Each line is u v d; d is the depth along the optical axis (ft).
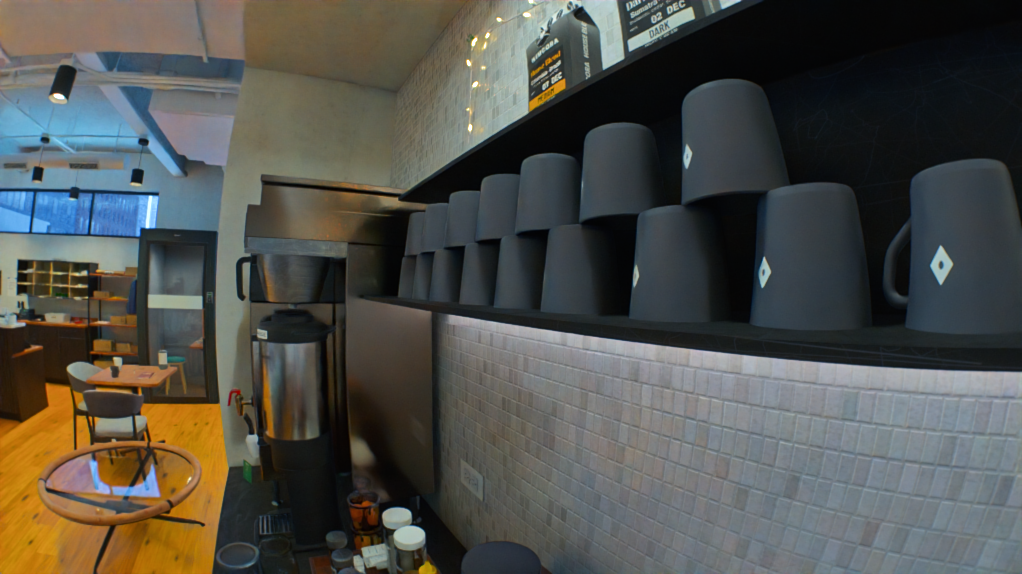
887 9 0.514
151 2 3.462
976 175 0.297
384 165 5.070
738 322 0.785
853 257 0.547
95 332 12.201
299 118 4.452
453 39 3.481
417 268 2.416
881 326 0.520
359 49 4.035
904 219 0.688
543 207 1.348
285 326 2.728
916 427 0.607
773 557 0.898
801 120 0.954
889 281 0.578
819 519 0.802
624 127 1.061
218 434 10.132
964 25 0.389
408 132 4.516
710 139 0.770
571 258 1.220
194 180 15.502
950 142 0.536
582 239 1.217
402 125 4.776
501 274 1.537
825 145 0.892
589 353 1.817
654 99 1.291
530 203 1.379
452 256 2.103
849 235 0.554
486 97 2.821
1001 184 0.260
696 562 1.156
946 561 0.372
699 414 1.277
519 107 2.421
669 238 0.887
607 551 1.567
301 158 4.473
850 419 0.798
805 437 0.916
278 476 3.115
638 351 1.562
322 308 3.485
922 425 0.592
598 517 1.653
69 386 10.406
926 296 0.403
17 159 7.471
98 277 12.679
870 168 0.771
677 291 0.858
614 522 1.561
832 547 0.730
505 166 2.208
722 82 0.755
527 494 2.169
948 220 0.355
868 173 0.778
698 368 1.304
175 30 4.277
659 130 1.468
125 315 13.418
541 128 1.639
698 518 1.199
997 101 0.373
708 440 1.228
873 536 0.623
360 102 4.893
